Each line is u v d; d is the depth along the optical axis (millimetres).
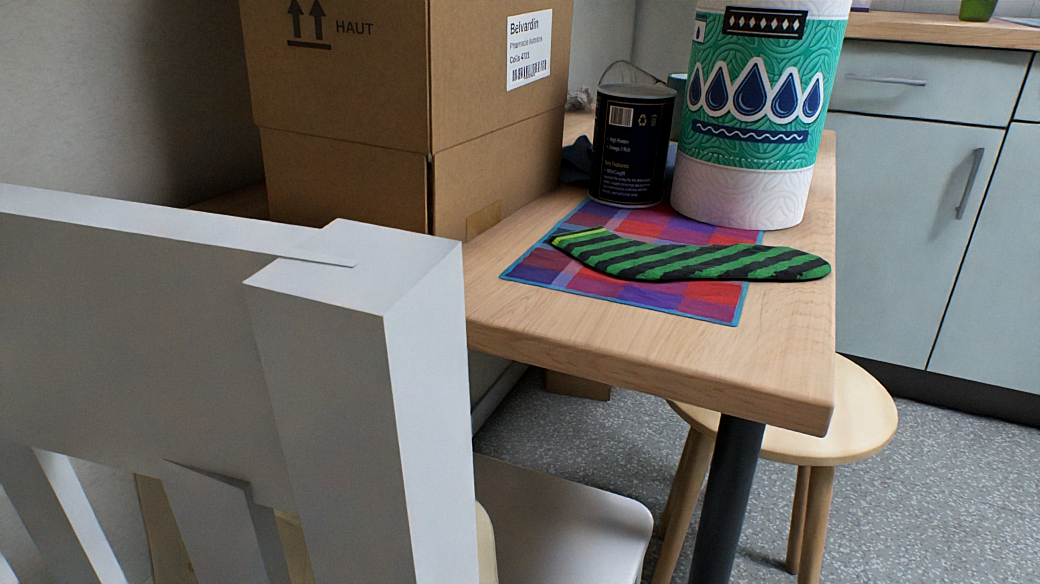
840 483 1476
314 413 154
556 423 1631
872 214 1592
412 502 161
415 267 147
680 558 1268
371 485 160
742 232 687
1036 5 1787
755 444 613
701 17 662
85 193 599
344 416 151
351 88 558
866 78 1458
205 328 166
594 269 588
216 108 713
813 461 849
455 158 585
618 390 1770
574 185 820
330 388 148
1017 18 1763
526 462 1498
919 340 1658
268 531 197
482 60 589
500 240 645
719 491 641
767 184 673
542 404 1700
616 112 707
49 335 183
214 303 162
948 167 1496
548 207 740
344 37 542
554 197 773
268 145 621
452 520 188
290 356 148
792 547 1212
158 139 656
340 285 141
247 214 682
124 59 607
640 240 653
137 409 185
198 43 676
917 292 1618
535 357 491
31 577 624
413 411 152
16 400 198
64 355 184
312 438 159
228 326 164
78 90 575
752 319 516
